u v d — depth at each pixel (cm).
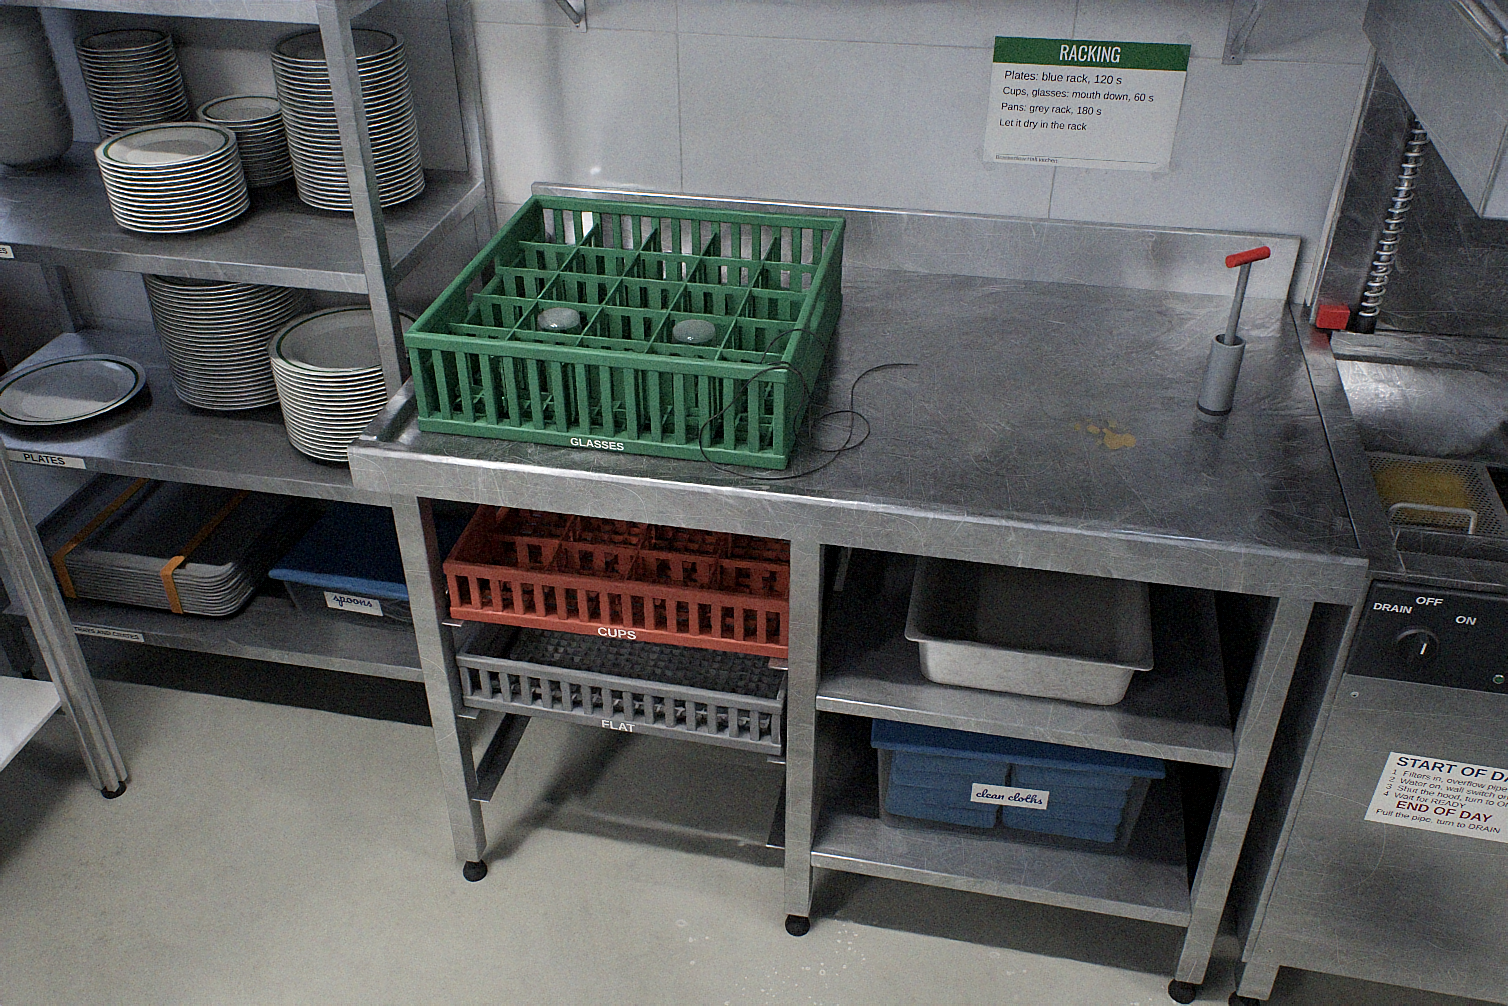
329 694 262.8
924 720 183.4
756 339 194.6
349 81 178.5
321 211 214.9
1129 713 182.1
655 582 198.8
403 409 181.3
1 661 271.8
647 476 166.5
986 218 213.9
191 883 224.6
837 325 205.0
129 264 202.4
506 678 200.0
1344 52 192.0
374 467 173.5
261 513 263.0
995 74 203.1
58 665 224.2
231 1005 205.2
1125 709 182.8
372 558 247.4
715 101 214.7
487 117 224.4
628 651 213.2
